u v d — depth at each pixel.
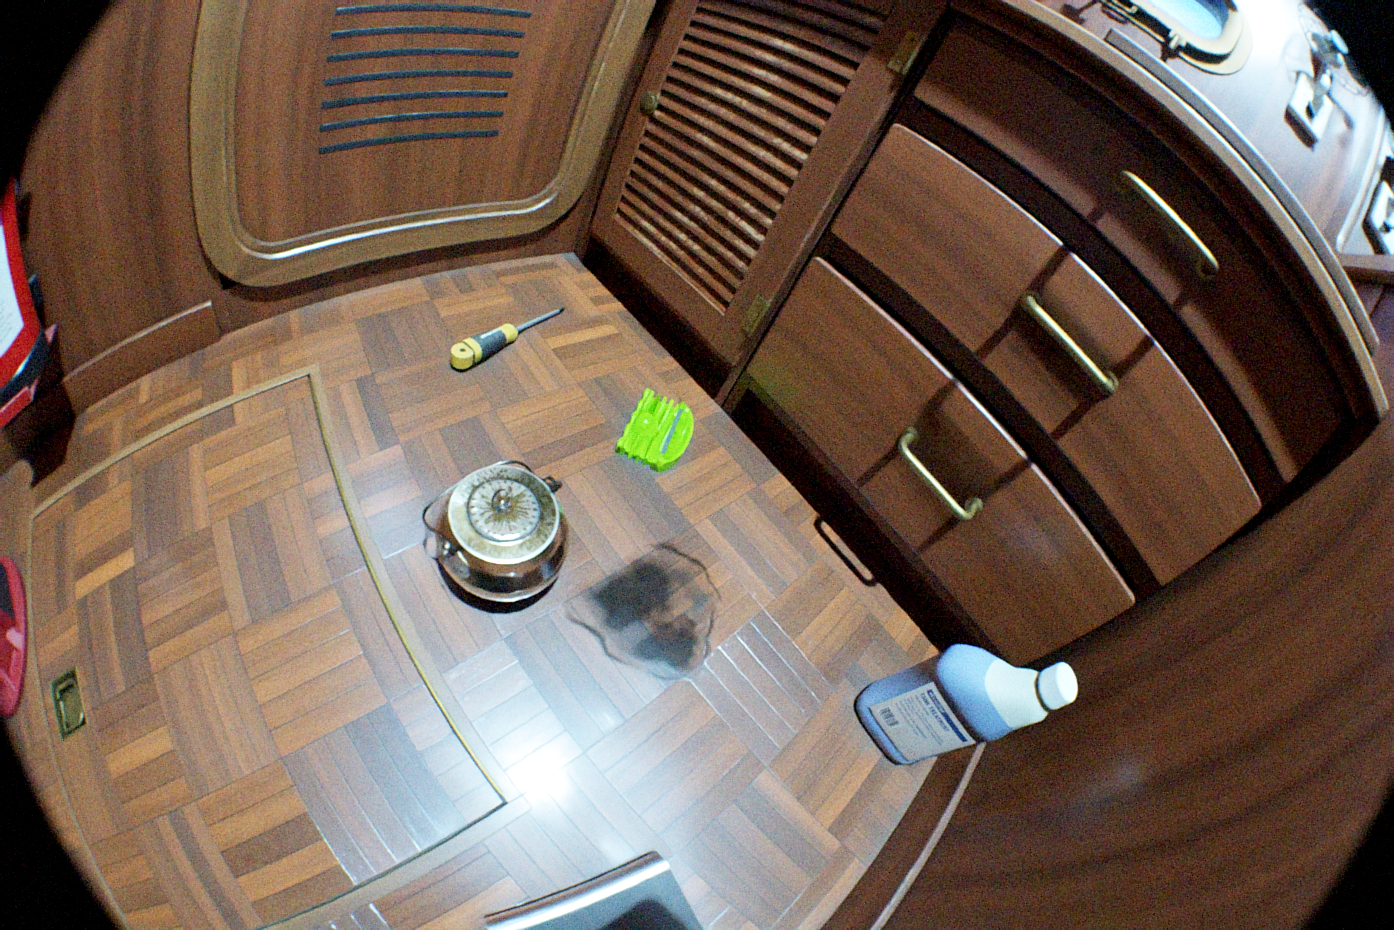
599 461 0.529
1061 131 0.252
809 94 0.392
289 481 0.347
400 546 0.372
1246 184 0.134
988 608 0.460
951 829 0.316
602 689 0.375
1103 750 0.244
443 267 0.618
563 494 0.483
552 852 0.268
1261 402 0.196
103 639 0.132
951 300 0.388
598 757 0.335
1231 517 0.238
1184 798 0.131
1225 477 0.239
